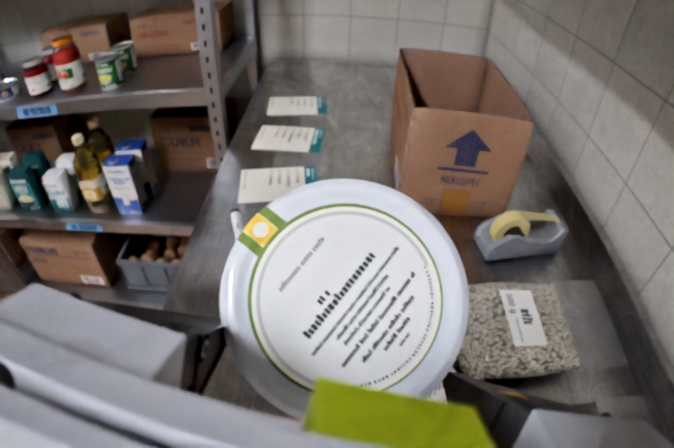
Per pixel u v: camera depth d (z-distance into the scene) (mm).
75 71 898
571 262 626
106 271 1492
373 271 136
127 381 63
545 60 804
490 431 106
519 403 108
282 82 1121
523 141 590
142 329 82
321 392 59
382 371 127
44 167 1219
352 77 1158
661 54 445
